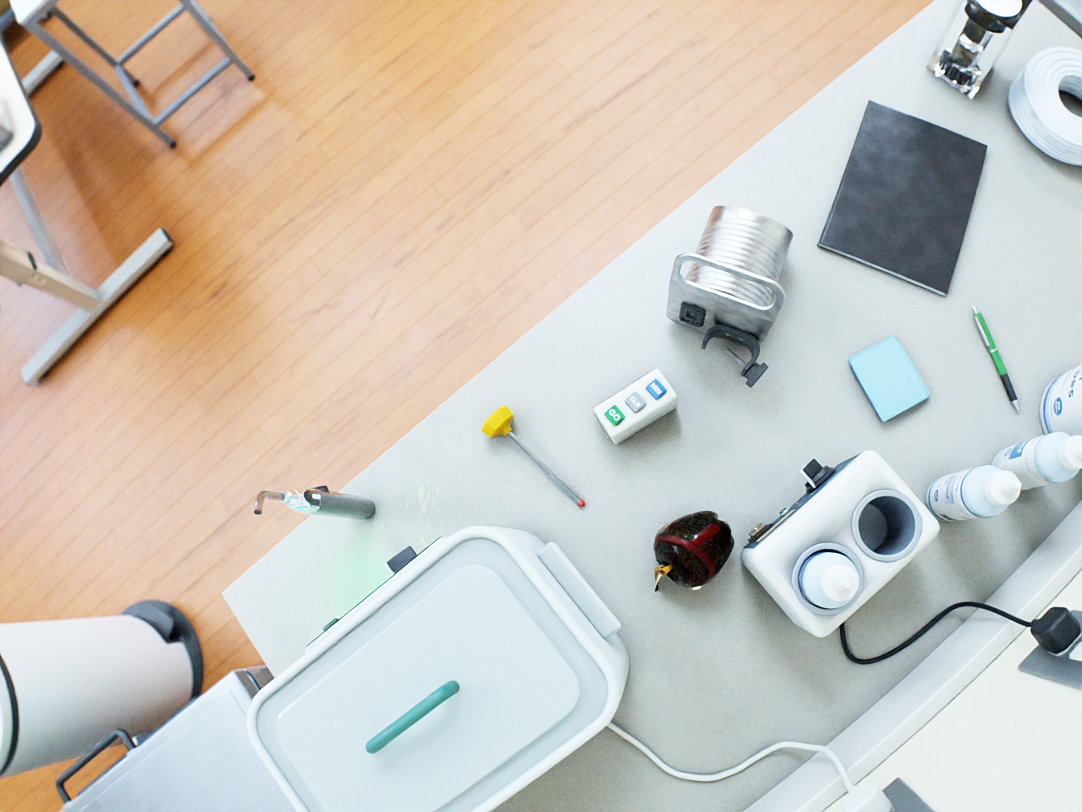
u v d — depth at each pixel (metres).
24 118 1.387
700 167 1.853
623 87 1.945
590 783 0.770
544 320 0.893
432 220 1.966
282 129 2.138
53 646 1.402
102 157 2.281
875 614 0.750
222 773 0.913
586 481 0.843
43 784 1.849
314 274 2.003
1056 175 0.804
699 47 1.929
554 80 1.990
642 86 1.934
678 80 1.918
